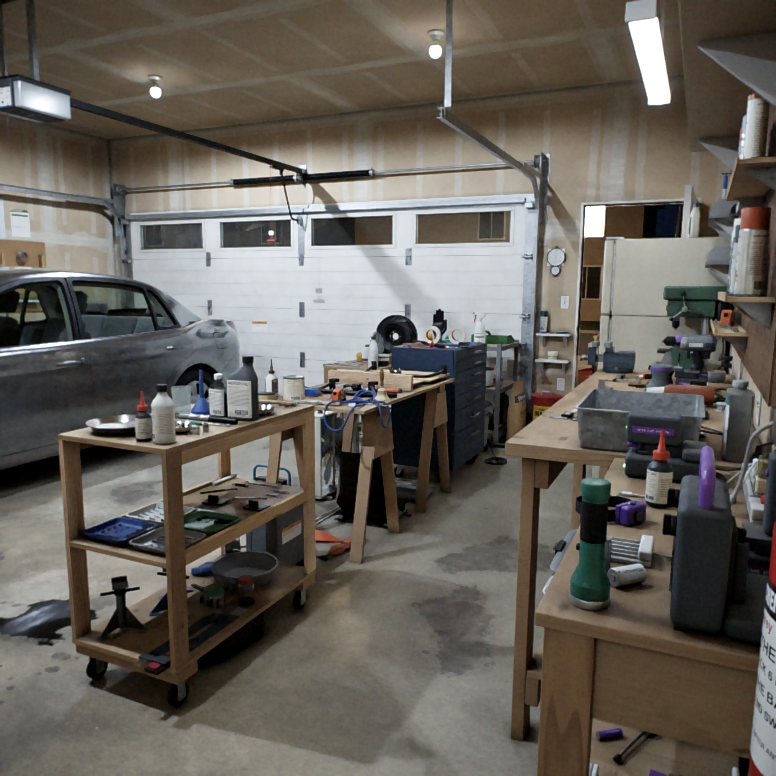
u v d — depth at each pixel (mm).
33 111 4084
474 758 1898
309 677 2285
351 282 6875
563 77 5509
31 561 3220
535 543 1926
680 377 2653
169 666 2054
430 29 4513
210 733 1994
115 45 4869
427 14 4266
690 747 1242
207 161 7472
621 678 848
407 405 4533
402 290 6653
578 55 4988
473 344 4787
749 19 1662
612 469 1566
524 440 1858
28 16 3963
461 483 4573
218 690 2206
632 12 2404
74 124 7279
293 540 3109
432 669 2339
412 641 2523
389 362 5085
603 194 5803
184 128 7417
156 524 2252
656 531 1166
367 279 6796
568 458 1769
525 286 6139
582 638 852
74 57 5134
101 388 4681
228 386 2340
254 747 1935
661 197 5618
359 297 6861
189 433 2137
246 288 7426
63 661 2368
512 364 6293
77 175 7661
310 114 6765
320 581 3030
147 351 5066
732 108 2474
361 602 2832
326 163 6865
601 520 867
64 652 2426
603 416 1729
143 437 2009
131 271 8085
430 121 6352
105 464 4974
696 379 2620
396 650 2460
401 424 4571
